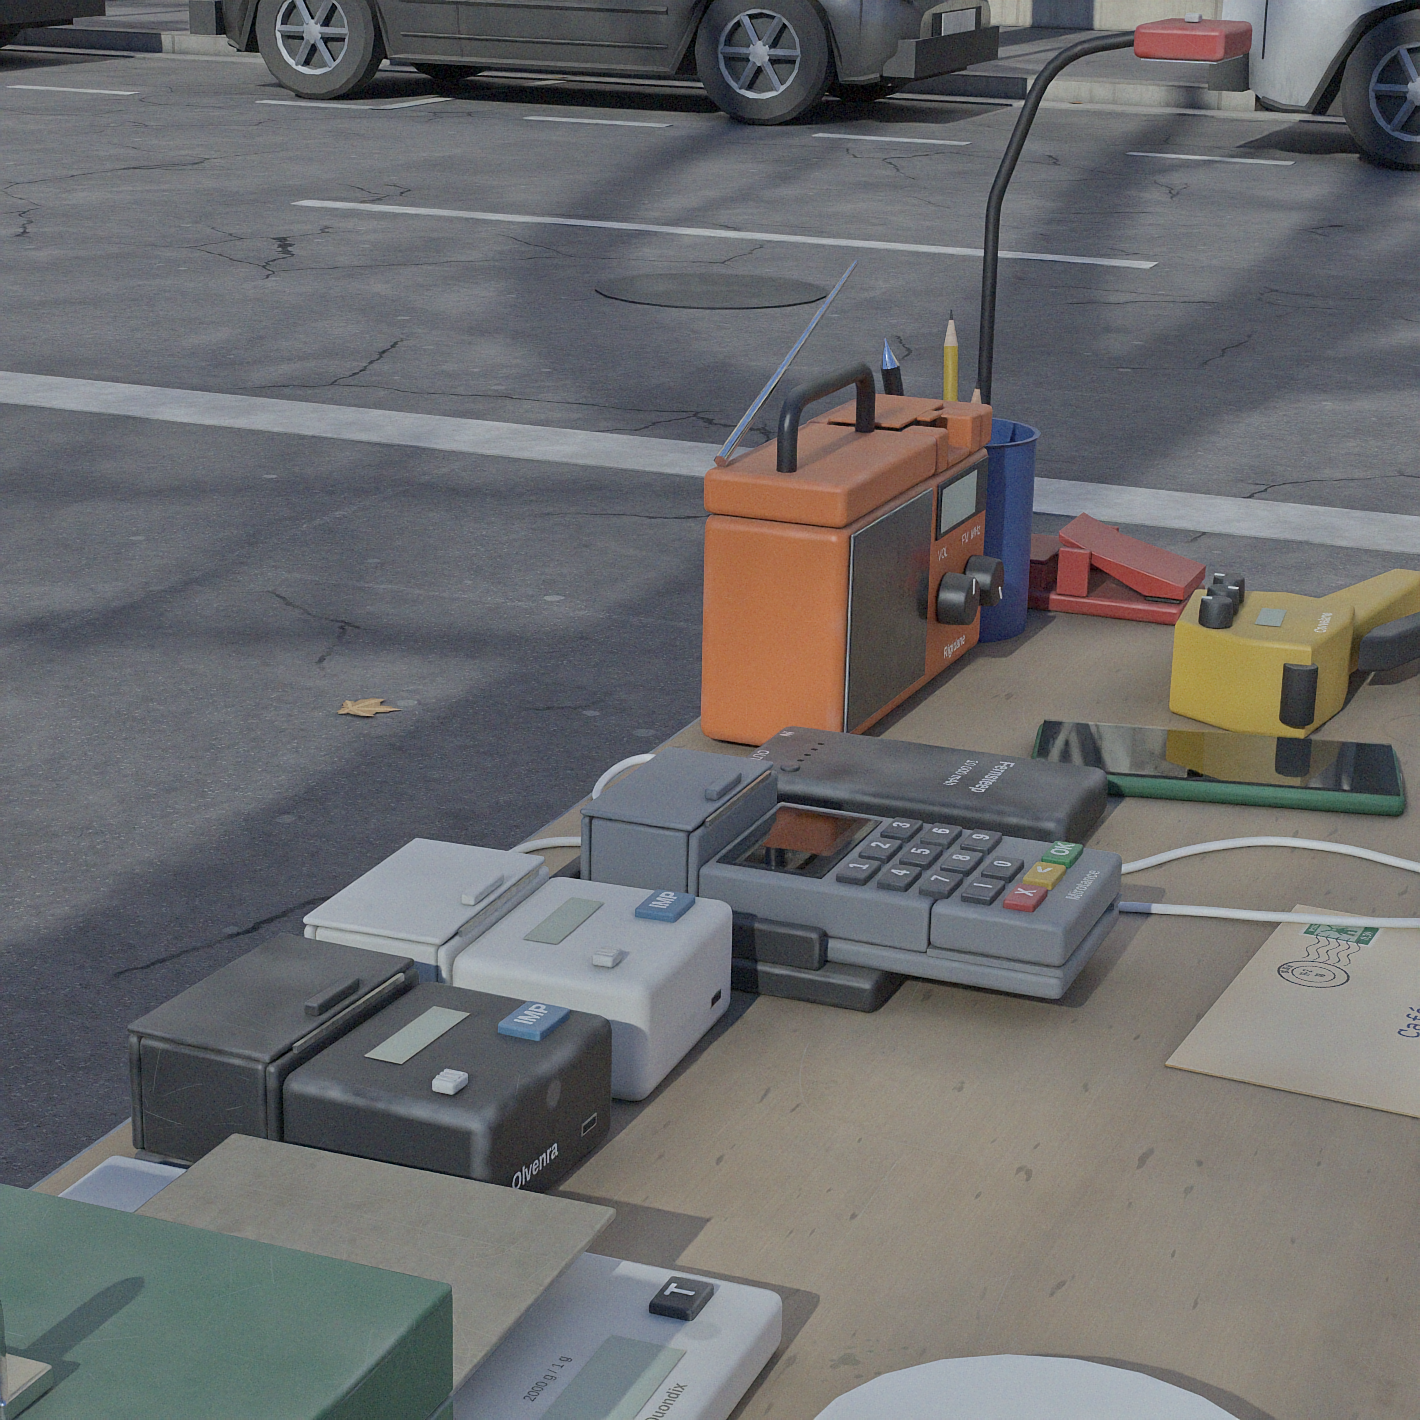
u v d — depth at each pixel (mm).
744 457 1198
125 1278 574
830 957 944
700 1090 876
